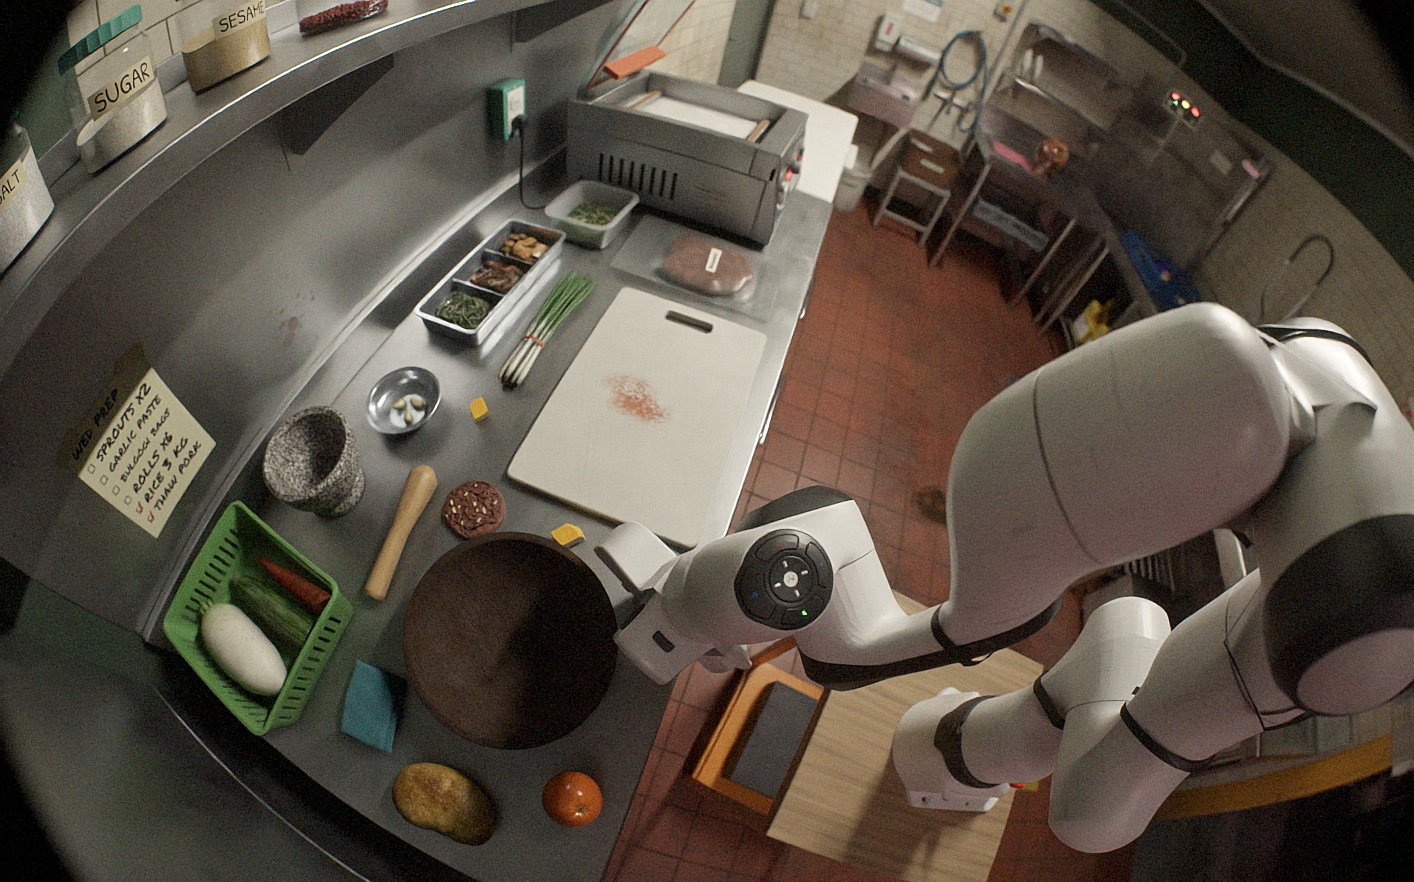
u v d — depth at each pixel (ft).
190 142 0.495
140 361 0.971
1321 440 0.334
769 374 2.877
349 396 2.236
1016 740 1.325
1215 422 0.405
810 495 1.345
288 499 1.559
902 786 1.846
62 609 0.633
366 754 1.420
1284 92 3.404
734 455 2.531
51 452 0.600
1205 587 4.797
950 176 8.364
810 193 4.400
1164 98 5.121
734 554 1.090
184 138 0.475
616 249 3.238
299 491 1.759
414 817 1.249
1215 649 0.643
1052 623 5.573
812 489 1.371
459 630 1.739
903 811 1.779
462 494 2.083
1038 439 0.637
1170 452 0.458
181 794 0.700
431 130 2.112
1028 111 7.598
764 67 8.852
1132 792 0.771
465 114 2.299
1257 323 4.844
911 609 2.341
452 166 2.441
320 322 1.956
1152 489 0.487
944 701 1.951
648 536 1.650
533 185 3.336
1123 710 0.878
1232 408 0.385
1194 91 5.309
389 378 2.244
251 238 1.341
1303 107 3.034
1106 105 6.665
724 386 2.696
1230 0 2.876
